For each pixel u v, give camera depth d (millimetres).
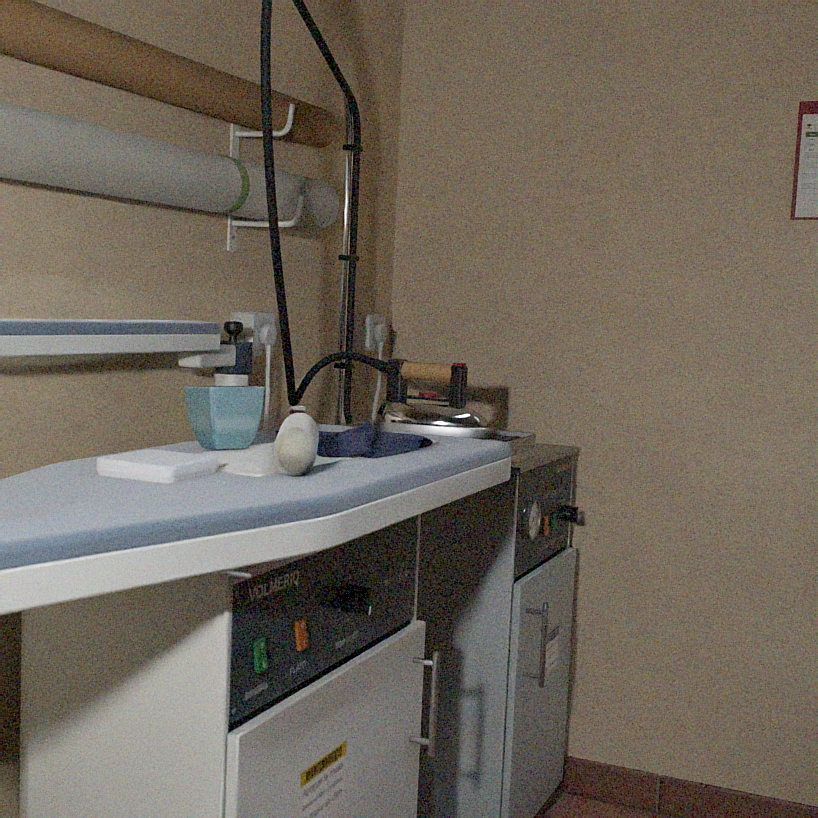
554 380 2584
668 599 2514
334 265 2445
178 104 1791
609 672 2579
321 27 2313
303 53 2254
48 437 1665
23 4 1432
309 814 1483
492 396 2646
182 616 1319
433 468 1550
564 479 2456
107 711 1372
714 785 2501
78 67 1552
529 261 2588
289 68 2210
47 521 1061
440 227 2669
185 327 1736
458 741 2234
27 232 1593
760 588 2433
